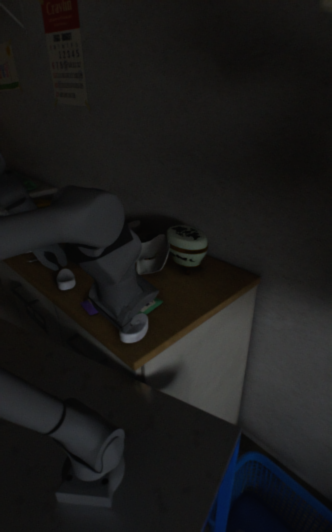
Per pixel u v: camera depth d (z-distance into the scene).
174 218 1.237
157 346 0.766
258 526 1.179
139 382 0.742
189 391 0.972
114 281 0.436
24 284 1.167
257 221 0.981
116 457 0.495
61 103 1.503
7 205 0.770
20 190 0.758
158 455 0.597
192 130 1.034
